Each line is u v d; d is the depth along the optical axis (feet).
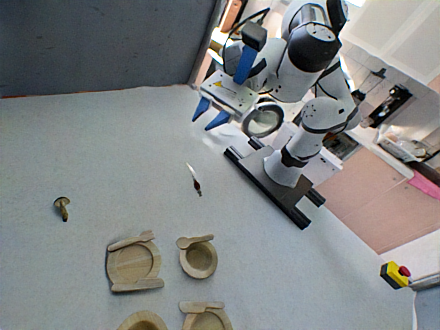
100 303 1.585
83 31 2.564
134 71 3.410
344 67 7.574
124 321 1.491
